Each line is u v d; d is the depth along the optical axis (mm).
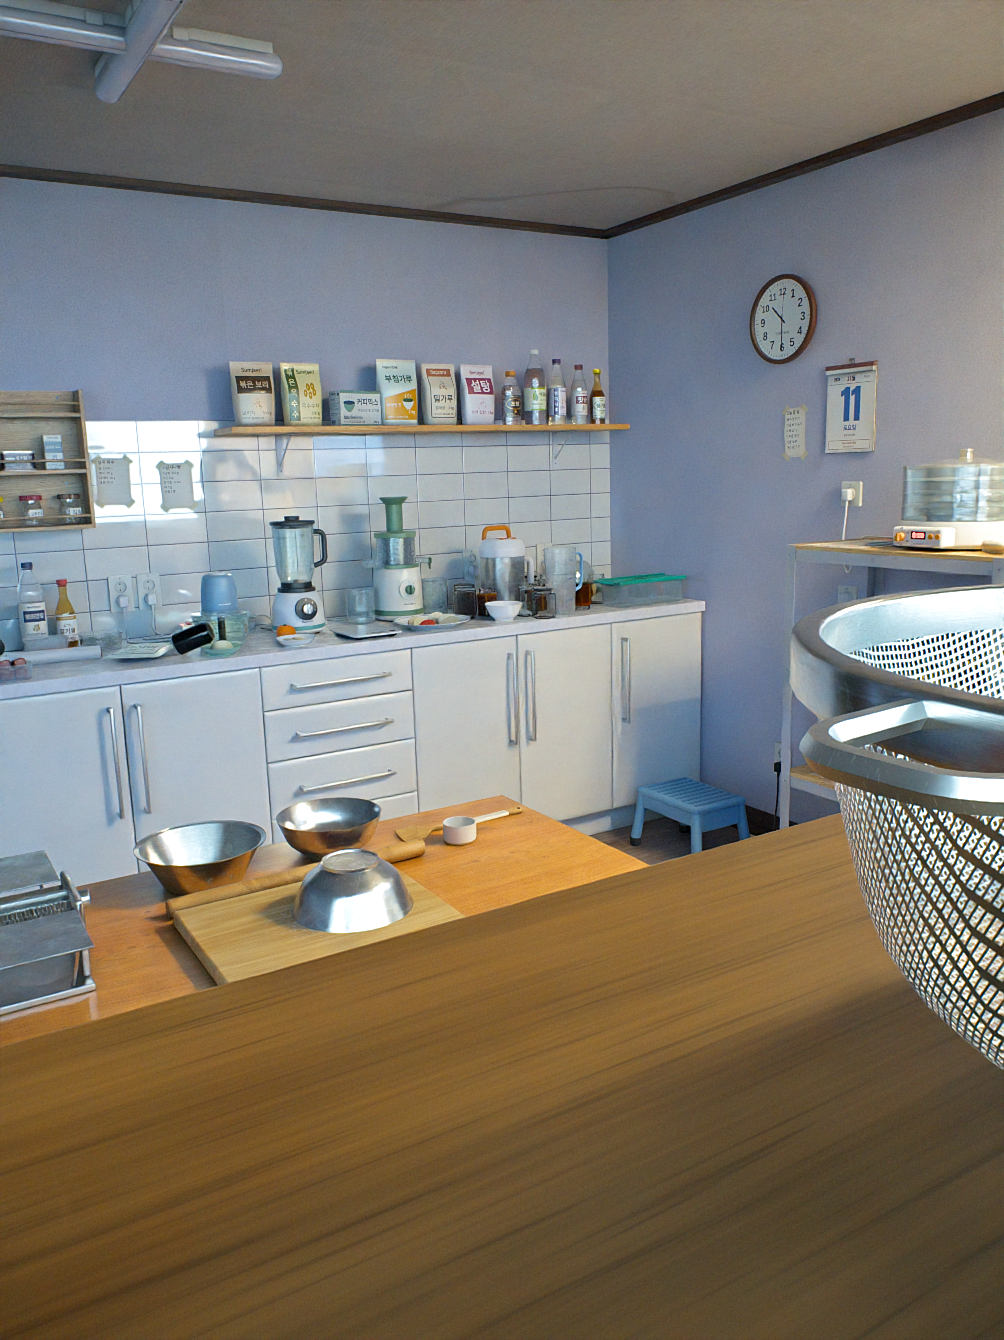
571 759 3733
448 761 3469
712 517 3856
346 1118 154
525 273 4005
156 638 3395
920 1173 138
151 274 3315
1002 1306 116
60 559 3300
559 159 3142
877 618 202
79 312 3224
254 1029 179
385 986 193
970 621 217
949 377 2962
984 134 2785
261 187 3344
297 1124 153
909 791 97
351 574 3819
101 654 3069
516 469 4113
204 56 2159
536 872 1953
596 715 3762
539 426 3906
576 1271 123
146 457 3388
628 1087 159
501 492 4093
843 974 192
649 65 2422
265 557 3643
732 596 3818
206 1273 125
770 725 3735
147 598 3425
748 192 3512
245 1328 117
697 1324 115
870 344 3174
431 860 2030
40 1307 120
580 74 2465
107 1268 126
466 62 2370
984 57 2438
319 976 198
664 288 3923
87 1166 145
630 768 3882
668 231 3866
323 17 2113
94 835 2910
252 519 3599
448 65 2384
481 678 3487
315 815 2170
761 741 3784
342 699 3242
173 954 1663
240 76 2411
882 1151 143
